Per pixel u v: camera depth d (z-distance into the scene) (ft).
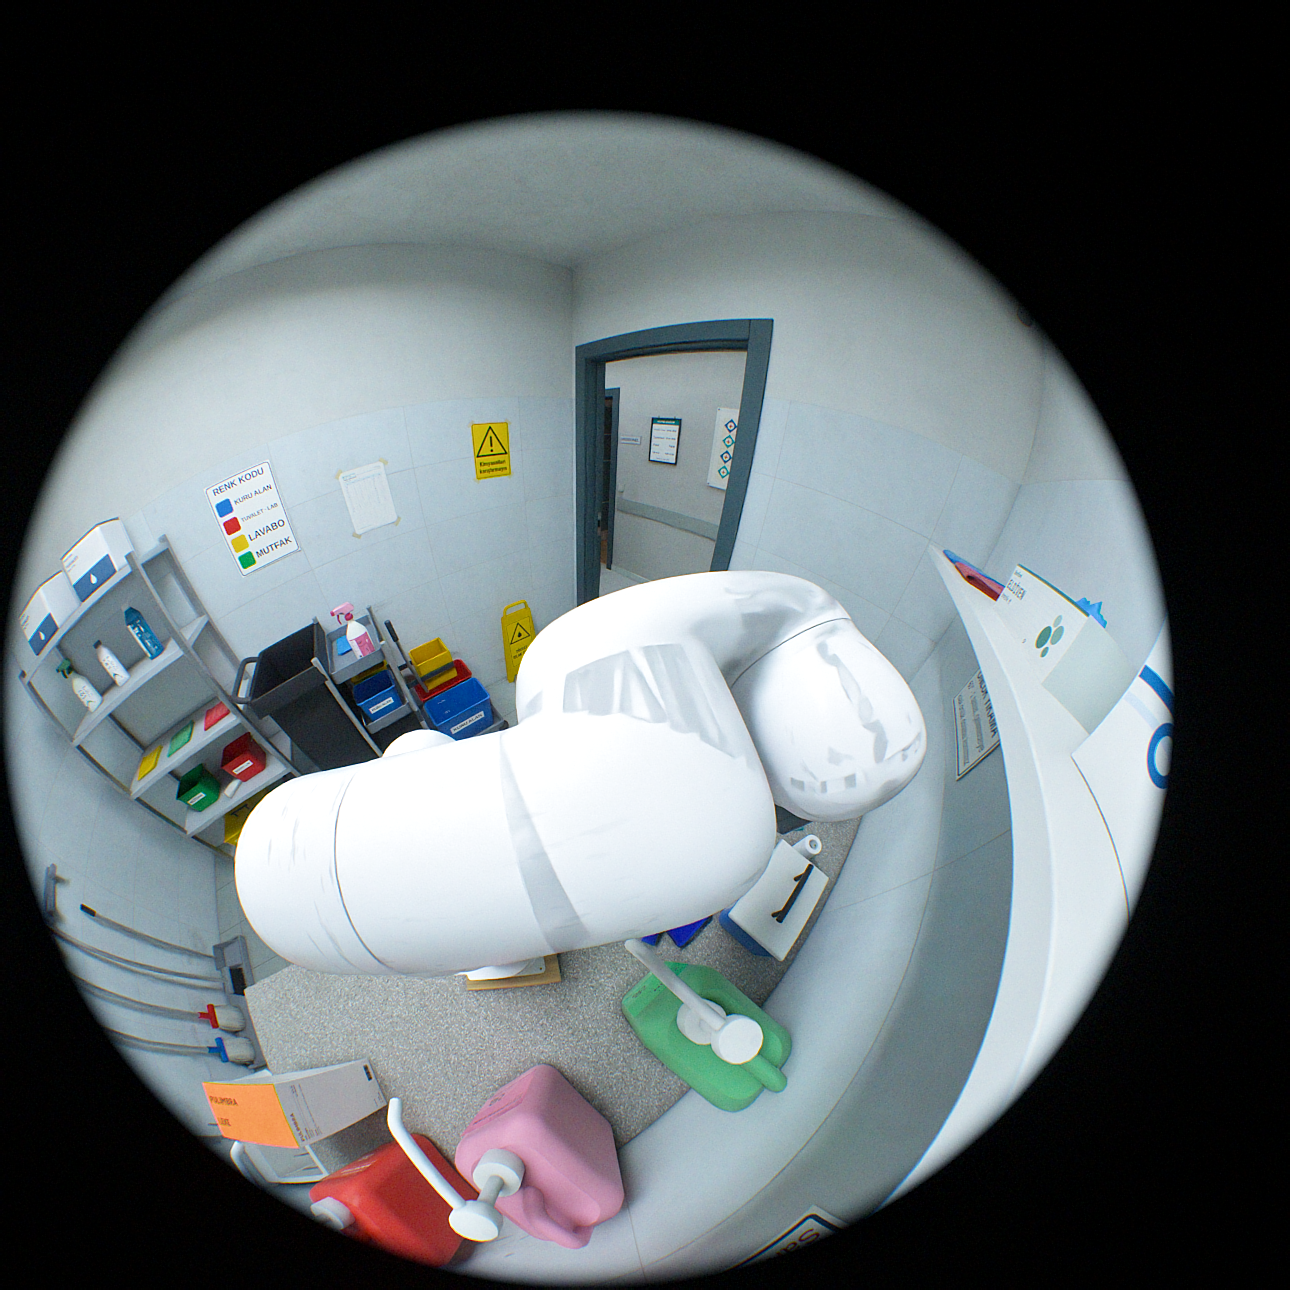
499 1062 1.021
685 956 1.473
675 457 7.438
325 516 3.169
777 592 0.359
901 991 0.531
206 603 2.429
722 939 1.525
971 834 0.717
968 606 0.571
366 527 3.685
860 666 0.305
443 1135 0.636
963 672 1.452
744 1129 0.459
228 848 3.796
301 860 0.190
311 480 2.745
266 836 0.196
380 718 4.107
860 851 1.670
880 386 1.449
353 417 2.604
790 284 1.258
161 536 1.498
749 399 2.518
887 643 2.789
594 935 0.225
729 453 6.252
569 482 5.550
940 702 1.669
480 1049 1.063
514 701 7.001
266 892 0.172
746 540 3.714
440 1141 0.602
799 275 1.114
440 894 0.199
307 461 2.557
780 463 2.785
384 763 0.281
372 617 4.358
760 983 1.296
